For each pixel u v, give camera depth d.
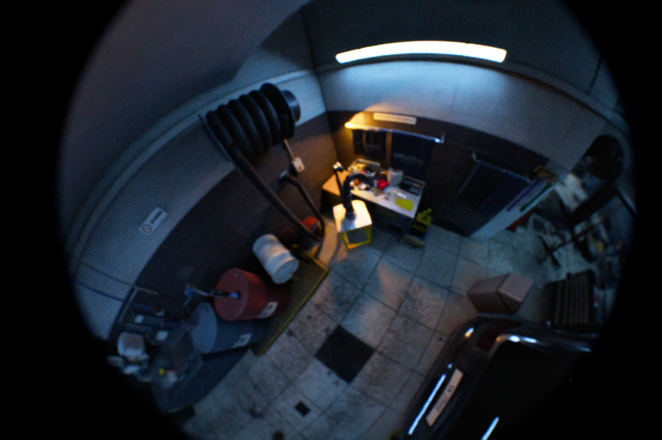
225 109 0.556
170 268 0.626
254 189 1.319
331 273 1.862
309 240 2.312
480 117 0.759
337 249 2.120
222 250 1.131
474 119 0.806
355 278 1.758
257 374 0.799
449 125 0.991
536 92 0.318
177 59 0.152
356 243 2.138
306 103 1.463
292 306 1.474
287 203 1.807
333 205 2.626
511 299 0.576
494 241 1.528
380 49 0.778
